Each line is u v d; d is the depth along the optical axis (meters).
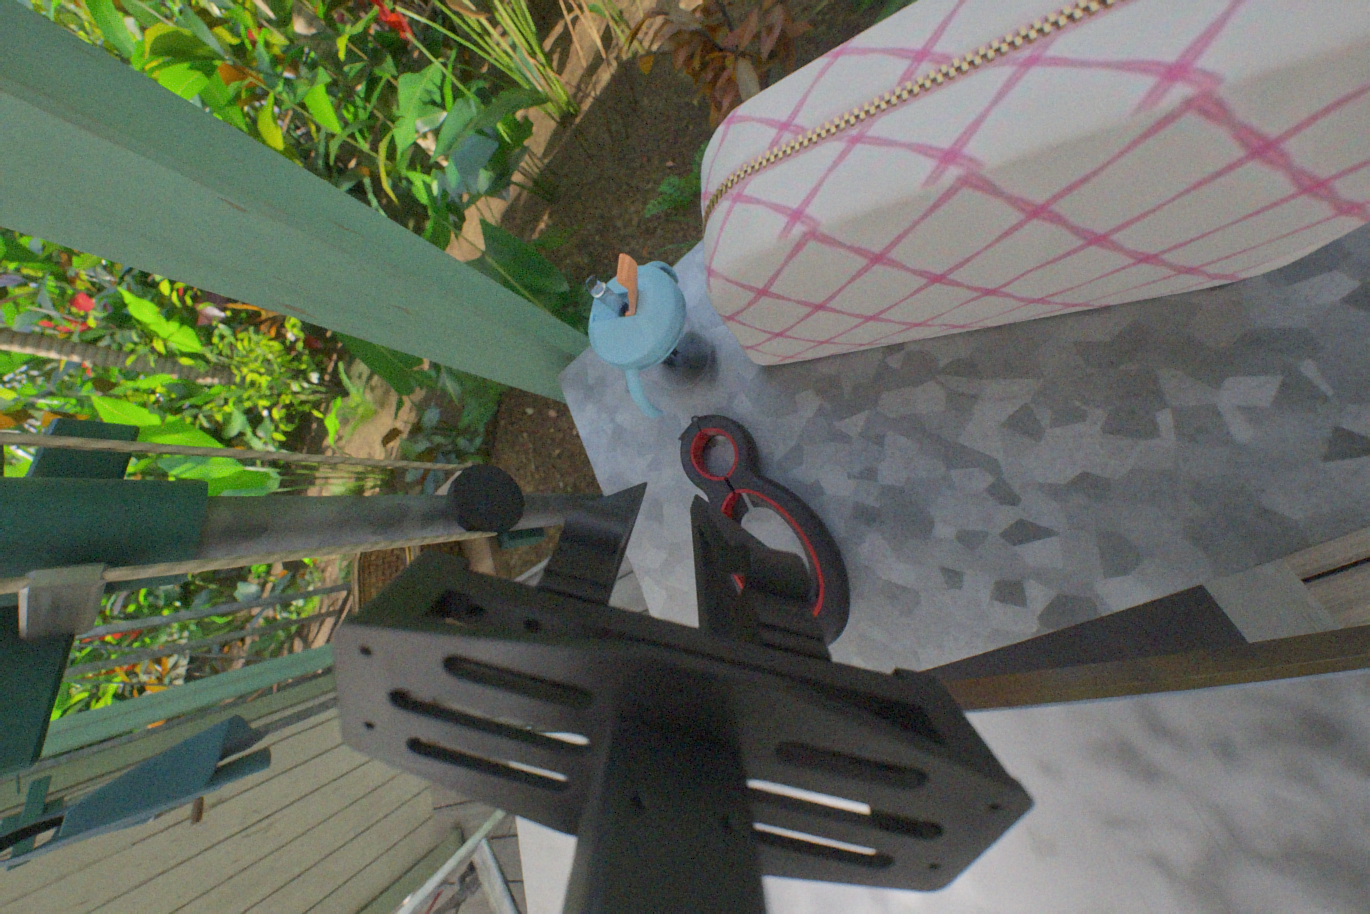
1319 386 0.134
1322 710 0.162
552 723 0.066
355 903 1.202
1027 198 0.107
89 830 0.506
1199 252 0.120
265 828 1.156
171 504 0.170
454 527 0.302
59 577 0.130
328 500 0.234
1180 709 0.188
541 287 1.541
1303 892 0.154
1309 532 0.130
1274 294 0.145
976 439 0.196
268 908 1.070
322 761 1.344
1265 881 0.161
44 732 0.140
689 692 0.061
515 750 0.070
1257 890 0.161
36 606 0.132
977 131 0.101
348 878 1.224
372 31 3.668
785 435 0.257
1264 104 0.077
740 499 0.265
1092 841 0.196
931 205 0.113
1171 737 0.187
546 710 0.065
